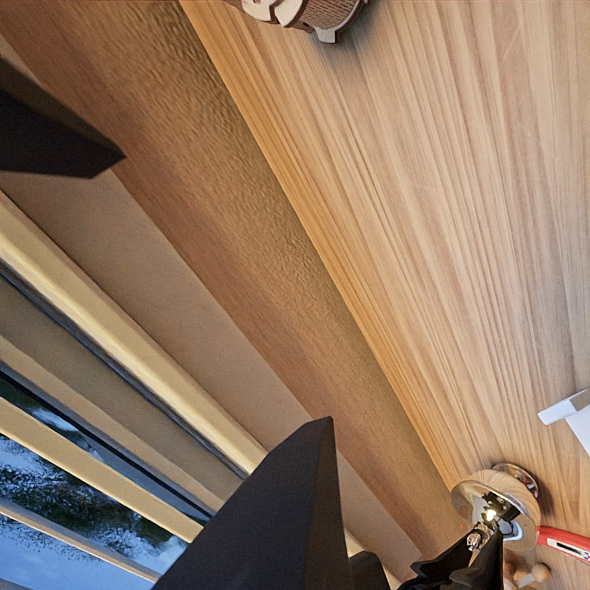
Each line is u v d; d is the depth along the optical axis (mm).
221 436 226
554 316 188
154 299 200
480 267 193
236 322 247
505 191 157
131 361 186
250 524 56
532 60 121
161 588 51
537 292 184
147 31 190
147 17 189
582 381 209
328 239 247
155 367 193
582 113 123
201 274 225
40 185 160
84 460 200
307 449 69
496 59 126
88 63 174
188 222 216
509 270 184
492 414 287
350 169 195
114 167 186
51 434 188
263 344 264
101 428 232
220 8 171
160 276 201
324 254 262
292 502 56
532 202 154
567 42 113
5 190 153
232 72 193
